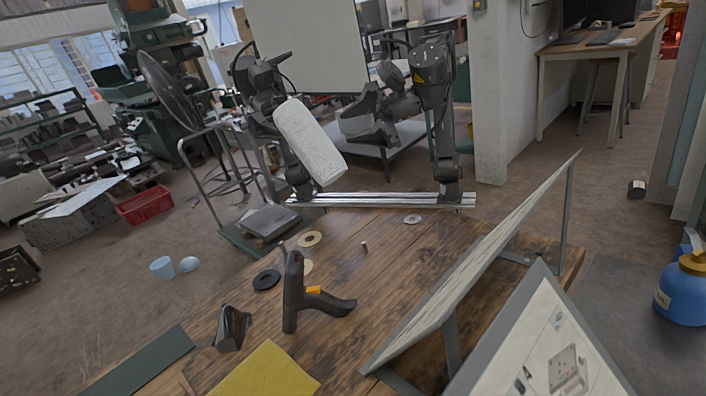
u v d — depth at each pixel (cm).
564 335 37.9
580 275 170.5
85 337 213.0
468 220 93.8
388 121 65.2
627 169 237.5
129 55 531.8
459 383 30.2
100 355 196.8
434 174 95.3
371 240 95.8
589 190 226.9
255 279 90.9
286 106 66.3
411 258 85.8
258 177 375.5
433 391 56.8
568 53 252.3
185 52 580.1
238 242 236.7
